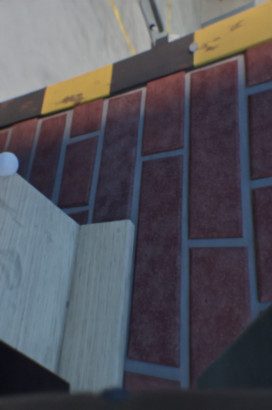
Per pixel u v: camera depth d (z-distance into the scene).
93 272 0.385
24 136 0.581
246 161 0.374
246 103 0.403
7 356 0.068
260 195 0.348
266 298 0.310
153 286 0.364
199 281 0.343
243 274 0.327
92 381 0.337
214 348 0.314
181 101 0.446
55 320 0.363
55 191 0.501
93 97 0.528
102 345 0.346
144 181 0.424
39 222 0.350
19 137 0.587
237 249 0.339
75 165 0.496
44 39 1.785
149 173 0.425
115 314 0.352
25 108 0.604
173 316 0.341
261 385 0.056
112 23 2.648
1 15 1.509
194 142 0.411
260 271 0.320
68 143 0.528
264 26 0.423
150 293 0.363
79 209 0.464
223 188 0.370
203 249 0.355
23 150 0.567
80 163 0.492
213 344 0.315
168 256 0.369
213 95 0.425
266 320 0.052
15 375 0.072
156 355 0.335
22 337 0.316
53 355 0.356
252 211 0.350
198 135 0.412
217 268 0.340
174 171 0.409
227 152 0.385
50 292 0.358
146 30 3.459
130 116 0.480
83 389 0.338
